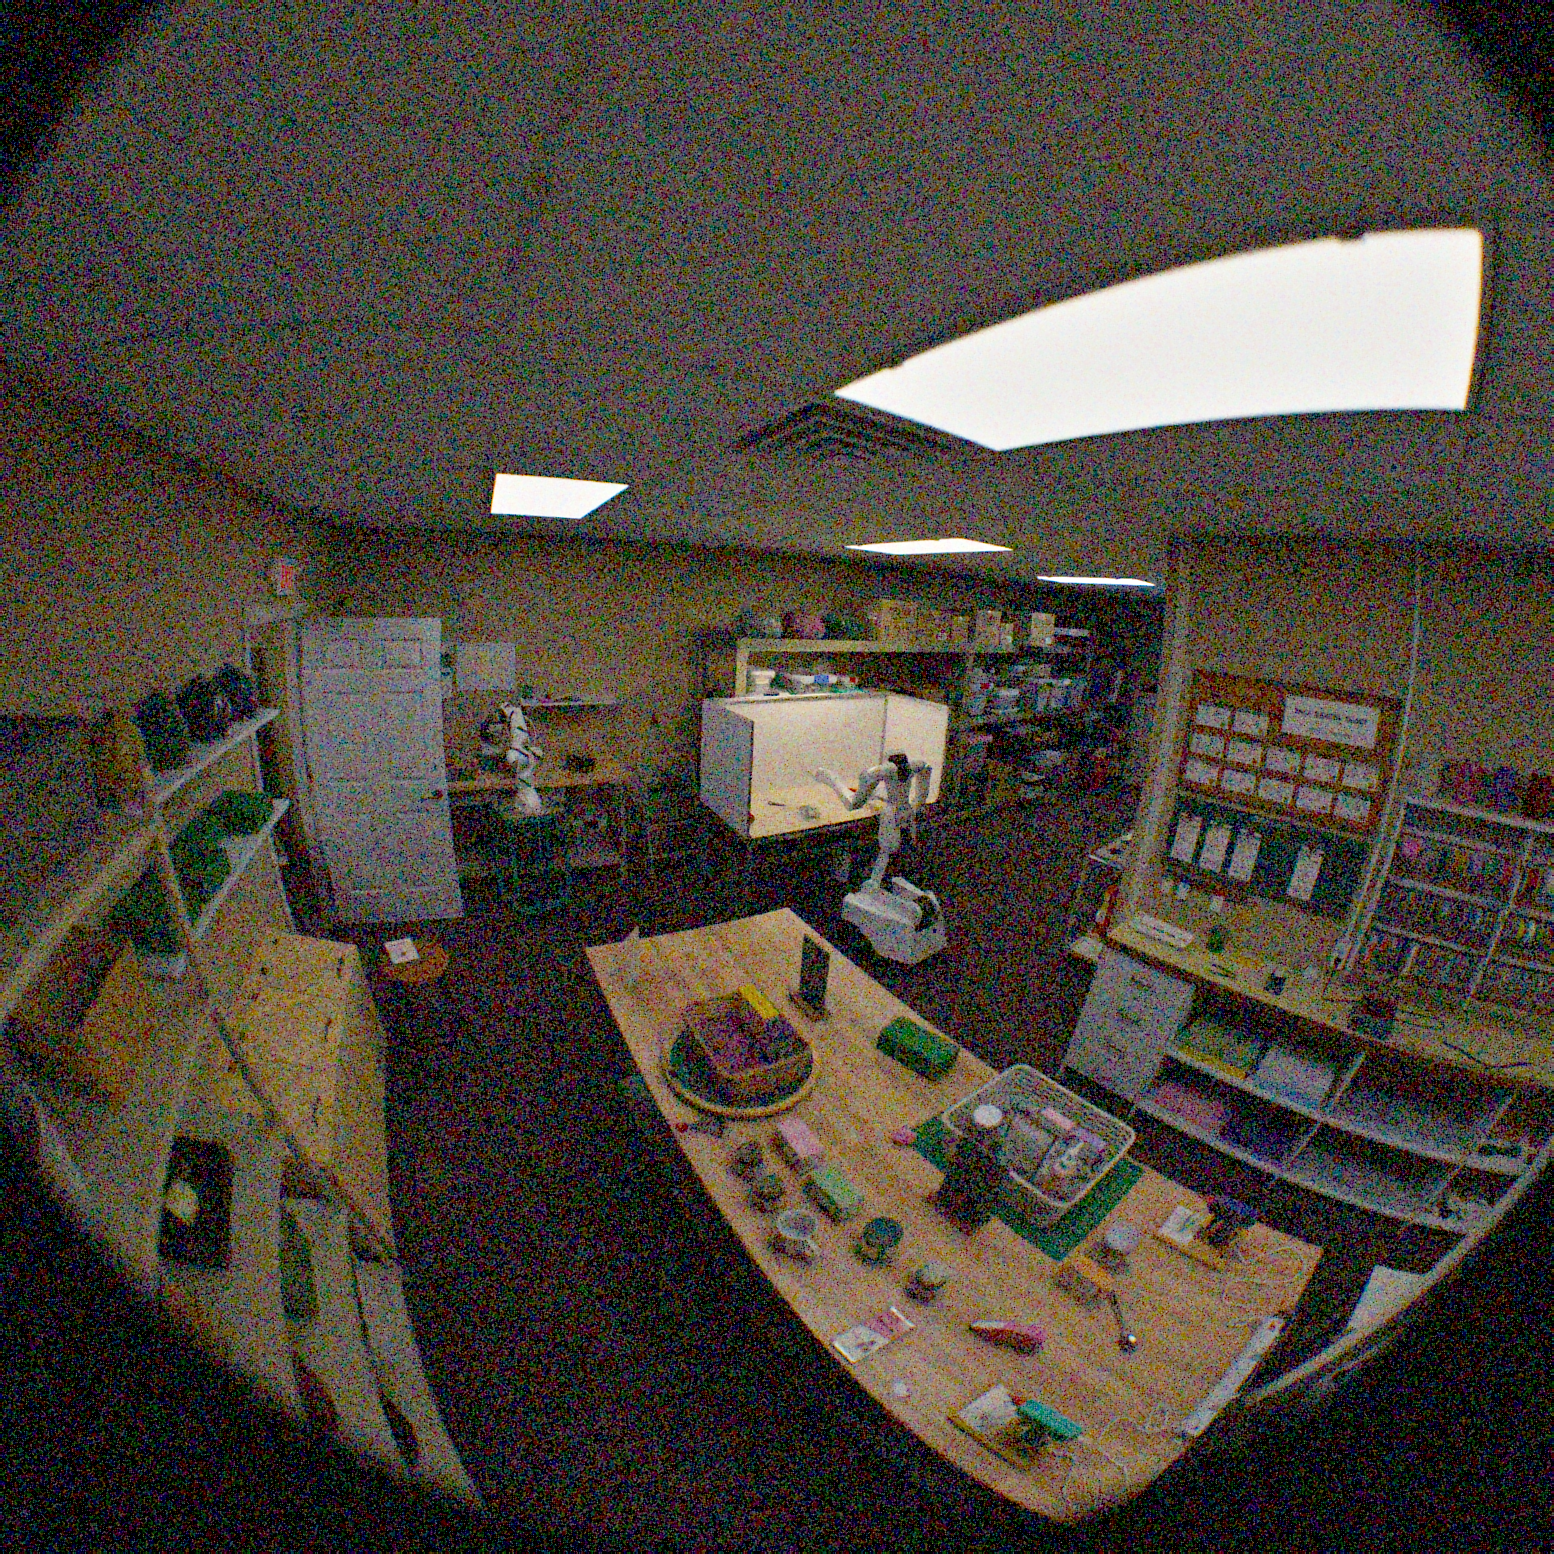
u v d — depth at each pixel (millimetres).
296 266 428
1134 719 6995
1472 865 807
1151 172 321
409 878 2943
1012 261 541
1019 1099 1131
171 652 1068
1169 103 227
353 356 744
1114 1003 1914
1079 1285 504
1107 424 1035
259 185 254
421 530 3514
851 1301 583
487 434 1353
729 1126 1103
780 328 801
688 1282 1036
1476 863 787
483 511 2772
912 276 615
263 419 936
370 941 2609
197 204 220
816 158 403
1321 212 255
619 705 4483
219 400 746
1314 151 189
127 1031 298
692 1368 665
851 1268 672
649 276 638
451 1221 1036
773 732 4185
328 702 2614
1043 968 3055
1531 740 679
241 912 1348
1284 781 1635
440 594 3649
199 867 896
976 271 579
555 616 4136
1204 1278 404
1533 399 225
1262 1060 1384
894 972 3112
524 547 3948
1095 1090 1920
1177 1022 1634
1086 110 272
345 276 494
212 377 633
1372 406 555
